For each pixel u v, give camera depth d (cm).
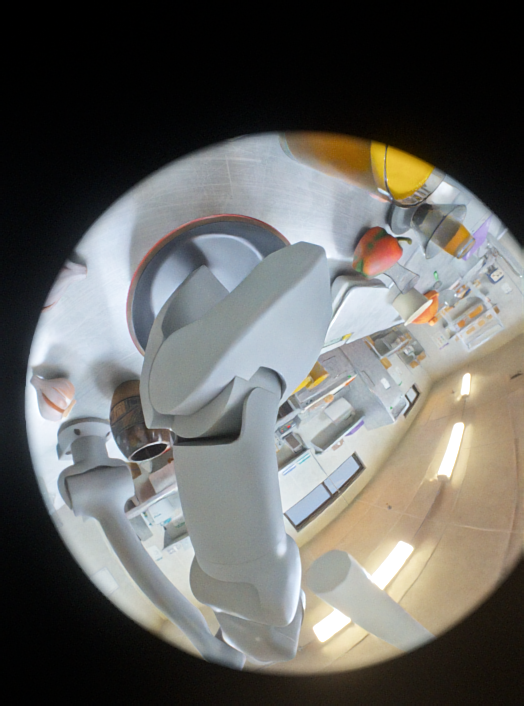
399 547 99.5
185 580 126.1
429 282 50.8
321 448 269.3
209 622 79.7
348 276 23.7
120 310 8.6
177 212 5.4
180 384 5.3
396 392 264.0
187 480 5.8
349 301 26.2
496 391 159.4
